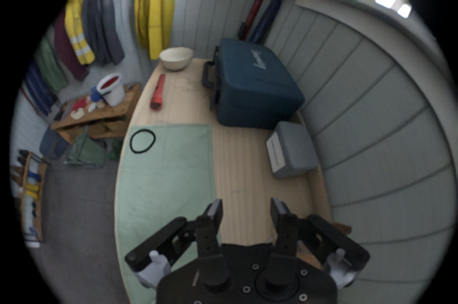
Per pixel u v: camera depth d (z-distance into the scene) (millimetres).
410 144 81
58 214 400
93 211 669
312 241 78
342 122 223
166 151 256
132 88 805
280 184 297
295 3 234
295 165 231
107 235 648
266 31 472
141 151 232
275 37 414
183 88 344
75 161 532
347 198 210
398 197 99
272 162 298
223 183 264
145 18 355
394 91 93
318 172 284
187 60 341
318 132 299
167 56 352
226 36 683
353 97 184
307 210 287
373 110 146
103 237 620
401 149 99
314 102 298
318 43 229
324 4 137
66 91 433
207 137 296
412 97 62
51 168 493
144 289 125
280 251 51
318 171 285
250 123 318
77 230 493
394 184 110
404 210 82
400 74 70
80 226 531
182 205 224
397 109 97
